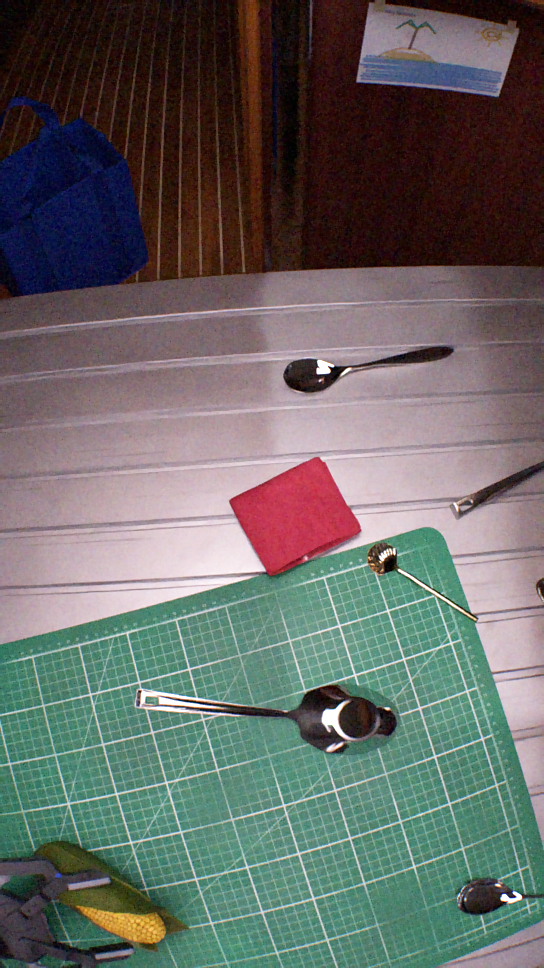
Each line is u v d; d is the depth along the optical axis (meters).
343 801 0.625
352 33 1.095
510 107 1.260
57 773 0.634
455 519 0.728
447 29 1.070
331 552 0.717
